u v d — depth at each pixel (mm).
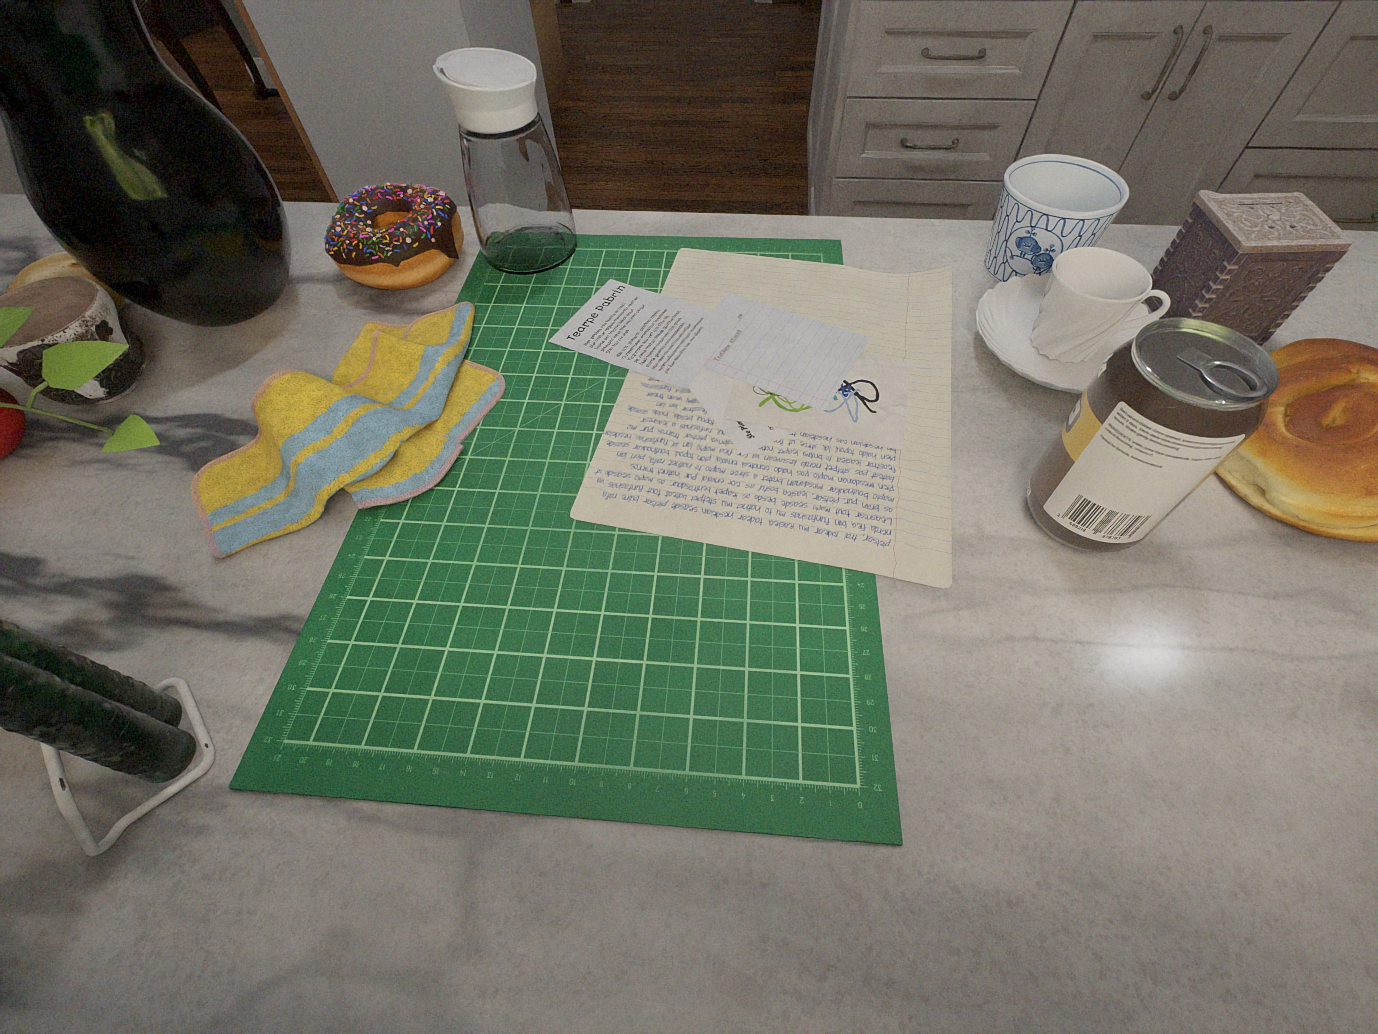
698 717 300
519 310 482
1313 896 255
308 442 372
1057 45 1452
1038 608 331
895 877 263
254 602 346
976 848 268
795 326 460
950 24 1423
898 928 252
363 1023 240
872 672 311
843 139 1640
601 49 3134
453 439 404
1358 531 334
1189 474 283
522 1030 237
